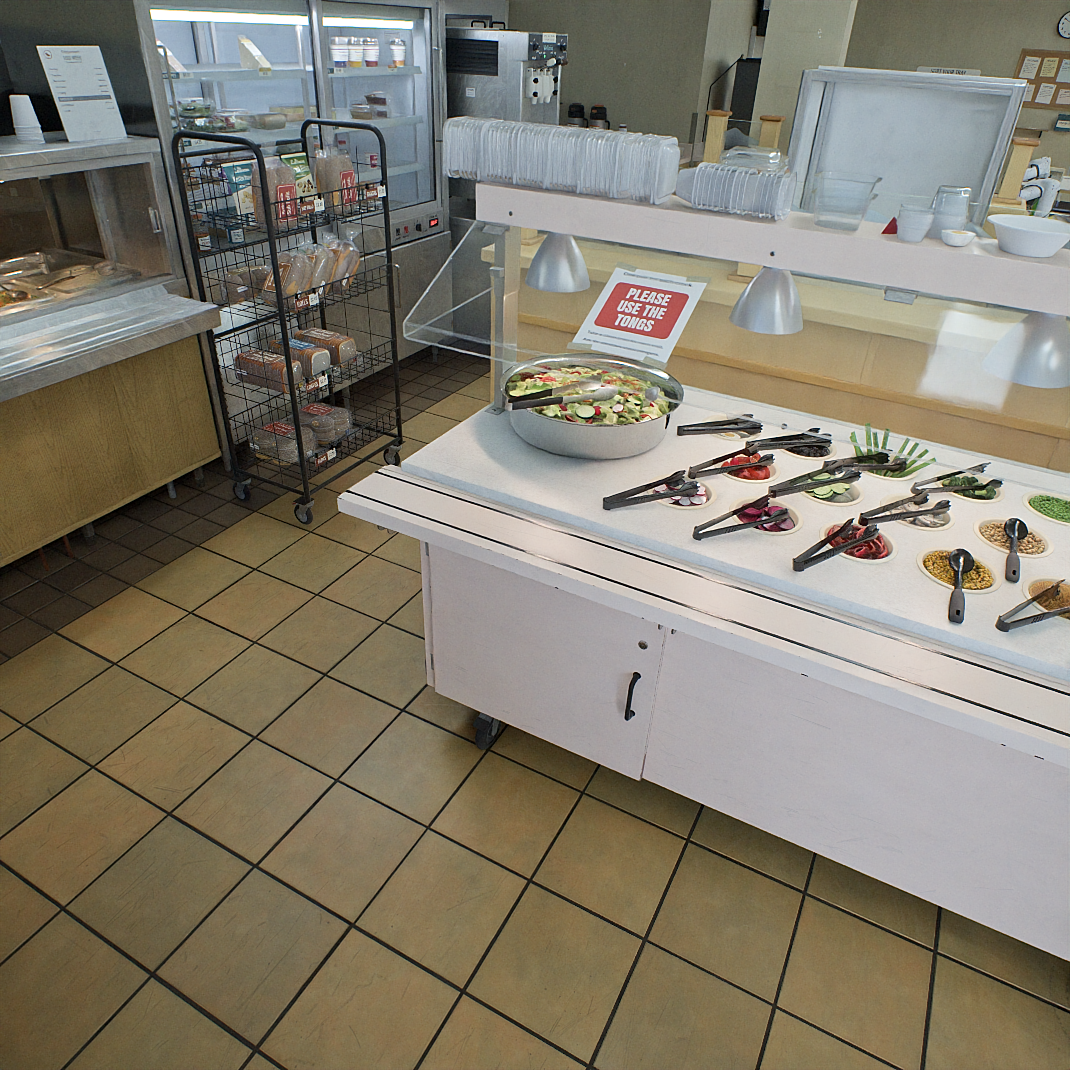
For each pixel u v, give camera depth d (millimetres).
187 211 2728
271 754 2241
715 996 1722
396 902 1879
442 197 4356
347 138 4452
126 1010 1644
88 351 2432
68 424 2760
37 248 4673
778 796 1832
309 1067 1570
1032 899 1626
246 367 3026
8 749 2212
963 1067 1617
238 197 2598
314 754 2248
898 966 1794
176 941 1774
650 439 1933
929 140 3932
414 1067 1580
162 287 2914
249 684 2472
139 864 1932
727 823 2108
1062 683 1347
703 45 6478
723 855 2026
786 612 1485
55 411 2703
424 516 1719
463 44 4069
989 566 1594
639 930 1845
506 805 2128
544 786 2187
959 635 1411
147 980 1700
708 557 1590
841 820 1775
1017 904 1651
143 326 2607
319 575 2972
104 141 2633
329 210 2933
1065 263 1359
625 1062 1603
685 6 6406
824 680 1379
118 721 2319
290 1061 1578
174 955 1747
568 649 1907
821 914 1896
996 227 1408
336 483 3566
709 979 1753
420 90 4114
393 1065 1580
